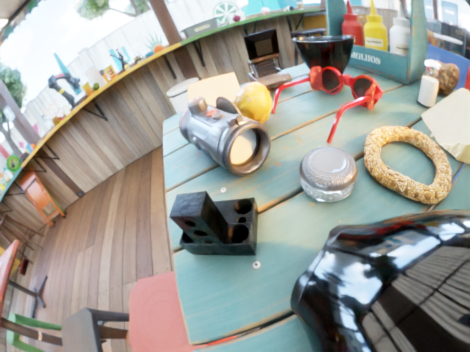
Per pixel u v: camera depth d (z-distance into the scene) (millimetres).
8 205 1617
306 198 176
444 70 154
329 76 274
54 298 1078
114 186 1905
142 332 381
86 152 1800
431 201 108
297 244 150
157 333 373
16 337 410
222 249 153
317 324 68
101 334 609
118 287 1009
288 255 146
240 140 202
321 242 143
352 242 83
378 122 208
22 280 1440
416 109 197
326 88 297
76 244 1472
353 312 55
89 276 1147
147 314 416
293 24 1543
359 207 148
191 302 143
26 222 1939
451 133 124
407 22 170
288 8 1285
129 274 1057
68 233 1667
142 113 1799
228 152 179
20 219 1853
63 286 1148
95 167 1962
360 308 53
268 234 165
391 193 142
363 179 164
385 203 139
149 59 1171
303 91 332
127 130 1846
